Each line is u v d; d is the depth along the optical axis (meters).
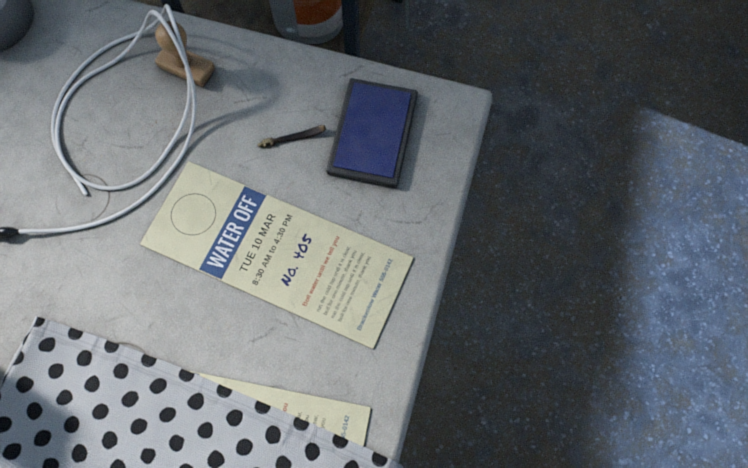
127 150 0.684
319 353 0.618
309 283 0.637
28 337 0.613
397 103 0.689
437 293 0.638
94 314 0.629
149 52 0.722
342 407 0.600
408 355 0.618
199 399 0.599
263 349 0.619
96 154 0.682
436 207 0.665
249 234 0.652
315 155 0.683
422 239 0.654
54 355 0.613
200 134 0.690
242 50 0.723
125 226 0.657
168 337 0.622
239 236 0.652
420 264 0.646
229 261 0.643
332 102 0.703
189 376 0.606
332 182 0.674
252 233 0.653
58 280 0.639
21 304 0.631
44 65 0.716
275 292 0.634
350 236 0.652
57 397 0.601
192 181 0.670
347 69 0.716
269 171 0.677
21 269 0.642
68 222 0.658
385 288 0.636
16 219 0.659
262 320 0.628
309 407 0.600
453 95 0.707
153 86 0.708
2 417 0.588
